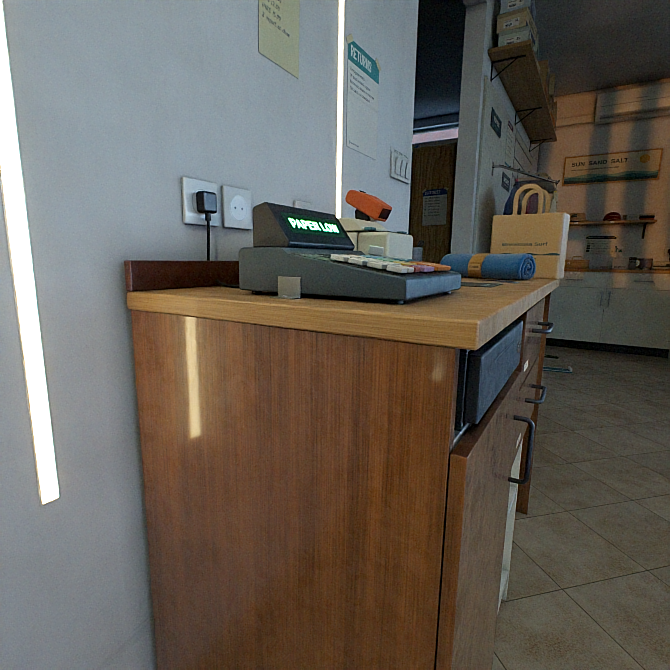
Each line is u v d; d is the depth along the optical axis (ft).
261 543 1.998
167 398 2.211
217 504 2.126
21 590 2.016
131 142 2.252
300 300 1.869
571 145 16.004
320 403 1.692
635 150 15.035
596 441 7.576
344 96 4.014
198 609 2.350
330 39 3.719
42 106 1.880
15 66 1.780
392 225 5.285
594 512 5.429
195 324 2.011
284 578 1.952
